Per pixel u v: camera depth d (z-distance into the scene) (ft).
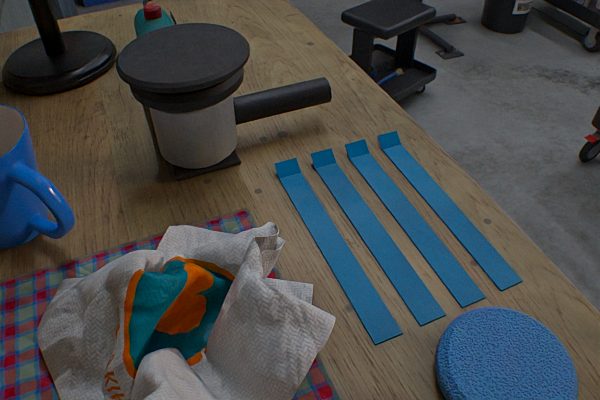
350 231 1.390
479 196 1.484
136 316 0.904
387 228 1.395
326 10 9.627
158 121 1.452
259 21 2.439
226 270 1.150
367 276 1.274
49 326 1.080
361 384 1.058
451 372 0.997
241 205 1.473
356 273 1.276
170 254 1.267
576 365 1.067
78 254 1.341
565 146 6.331
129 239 1.381
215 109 1.426
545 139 6.446
